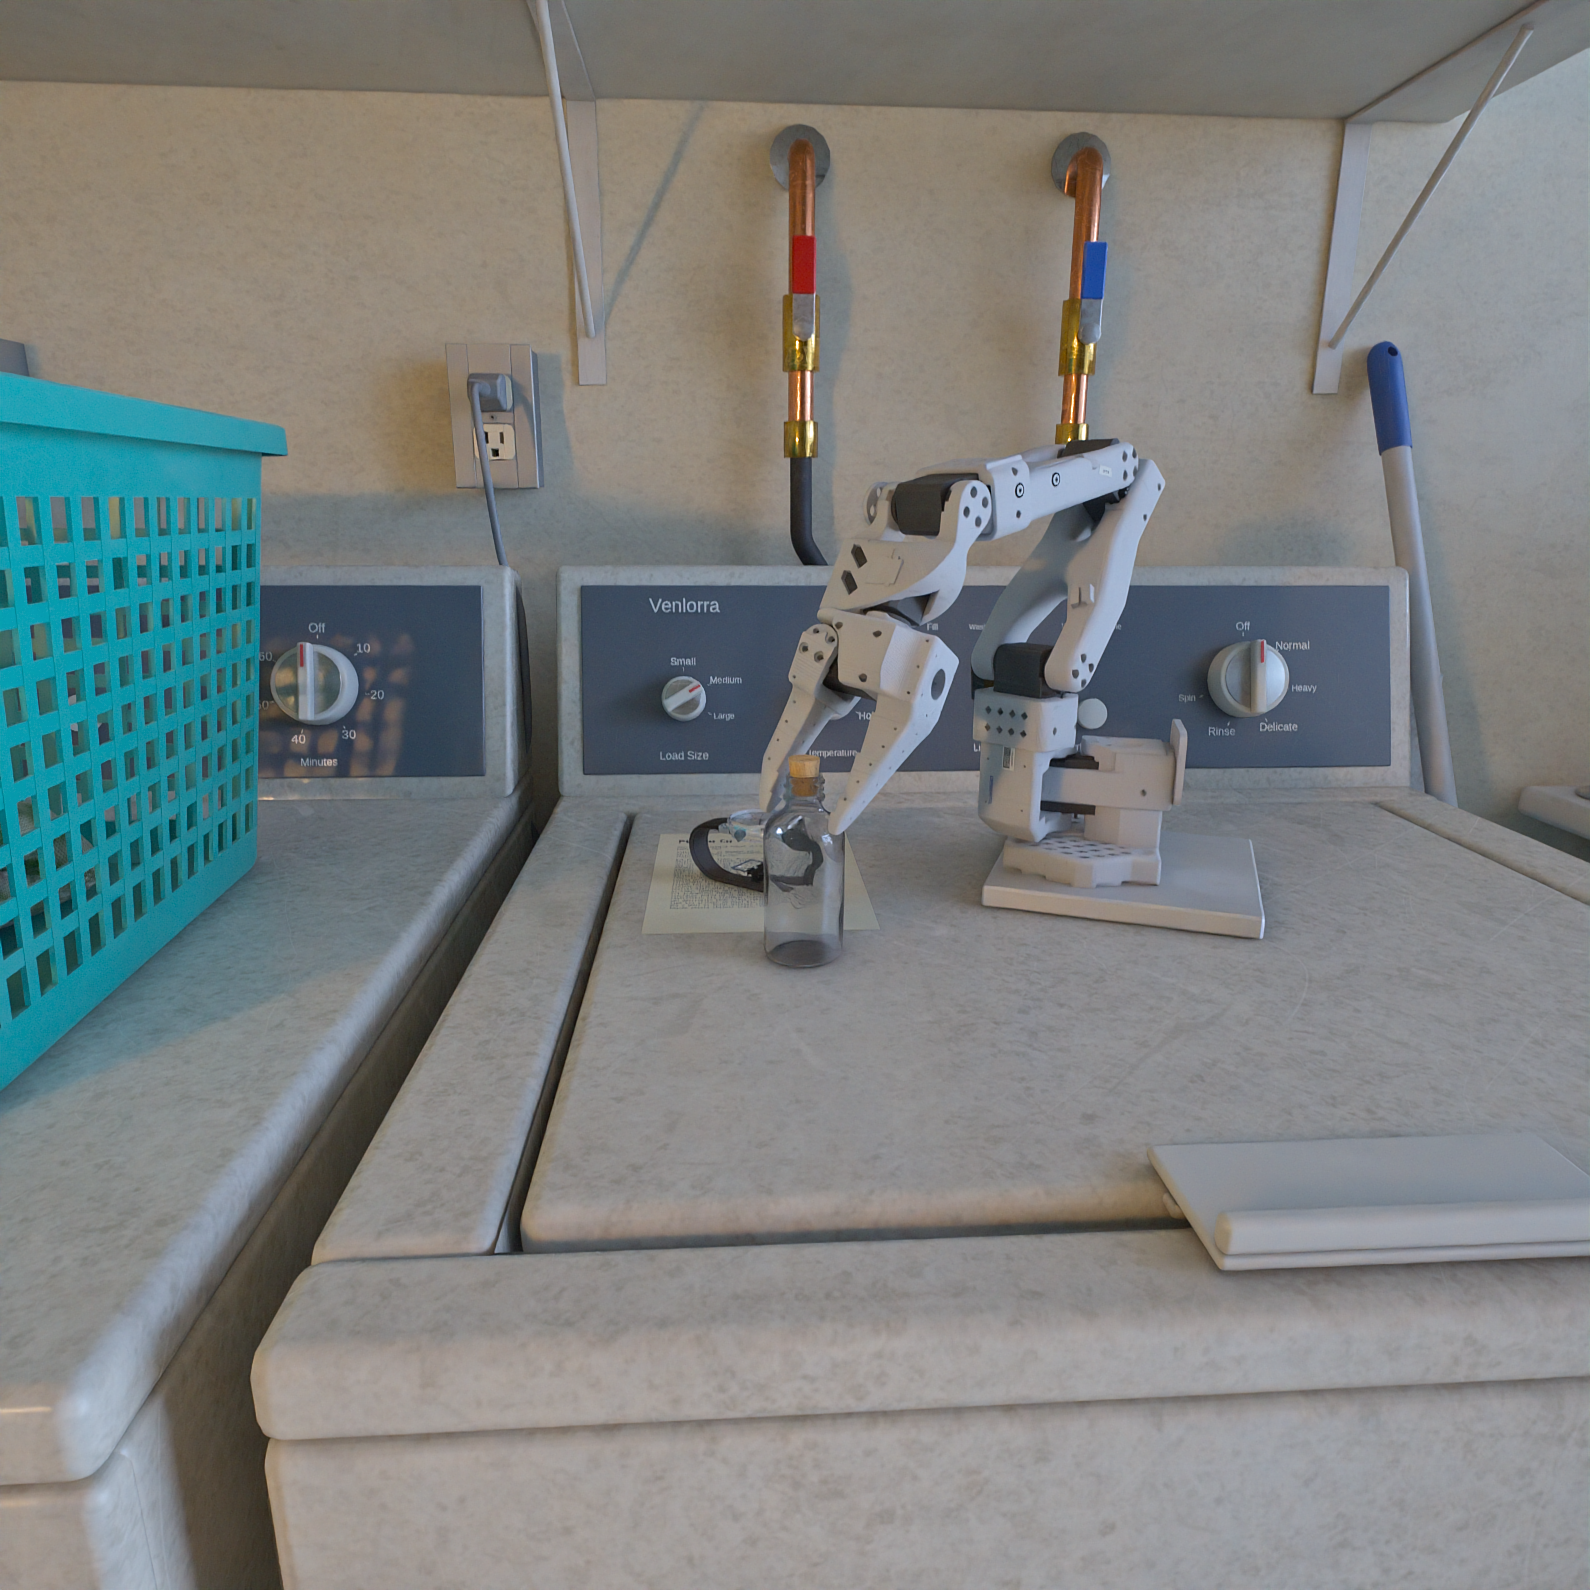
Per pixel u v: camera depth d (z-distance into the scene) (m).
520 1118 0.406
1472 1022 0.481
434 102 0.893
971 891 0.639
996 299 0.961
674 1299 0.313
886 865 0.684
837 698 0.536
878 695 0.505
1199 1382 0.312
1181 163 0.942
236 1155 0.381
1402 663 0.886
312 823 0.769
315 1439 0.303
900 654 0.500
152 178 0.894
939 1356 0.303
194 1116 0.404
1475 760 1.109
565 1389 0.298
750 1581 0.320
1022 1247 0.336
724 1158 0.379
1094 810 0.639
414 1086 0.426
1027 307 0.965
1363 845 0.729
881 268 0.949
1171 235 0.957
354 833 0.747
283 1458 0.300
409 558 0.988
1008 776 0.616
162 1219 0.347
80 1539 0.288
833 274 0.947
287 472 0.961
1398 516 0.969
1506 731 1.102
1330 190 0.956
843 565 0.540
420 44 0.794
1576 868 0.688
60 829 0.442
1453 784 0.952
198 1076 0.432
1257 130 0.939
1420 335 0.993
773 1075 0.433
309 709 0.799
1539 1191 0.351
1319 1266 0.322
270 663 0.826
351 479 0.966
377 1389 0.294
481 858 0.733
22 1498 0.286
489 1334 0.300
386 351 0.940
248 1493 0.372
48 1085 0.425
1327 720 0.881
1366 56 0.807
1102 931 0.581
